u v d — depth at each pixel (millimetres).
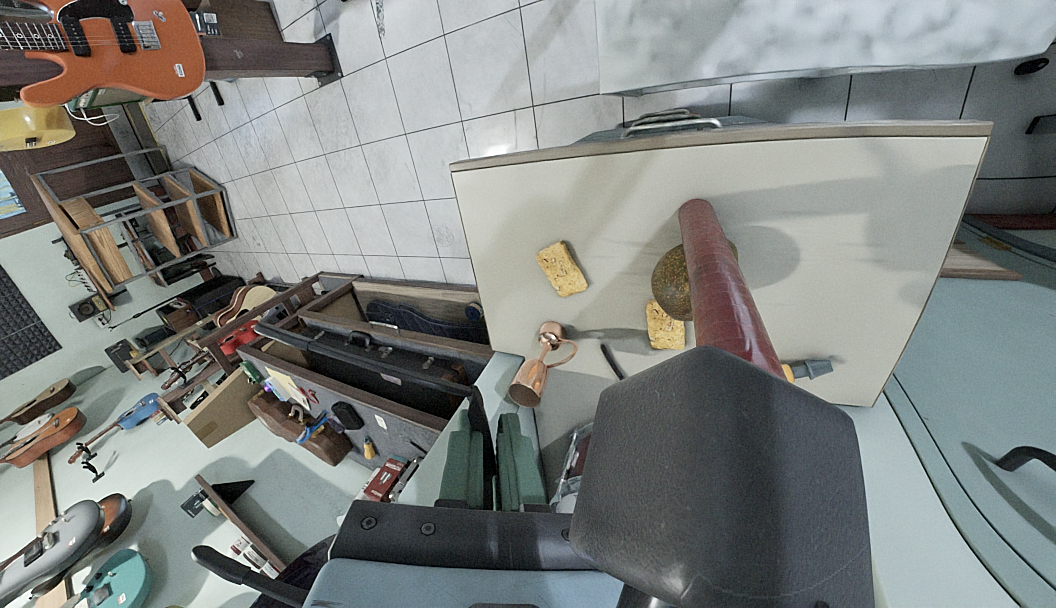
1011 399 254
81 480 1378
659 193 314
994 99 517
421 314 1708
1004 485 199
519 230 409
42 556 744
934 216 211
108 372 2465
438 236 1542
